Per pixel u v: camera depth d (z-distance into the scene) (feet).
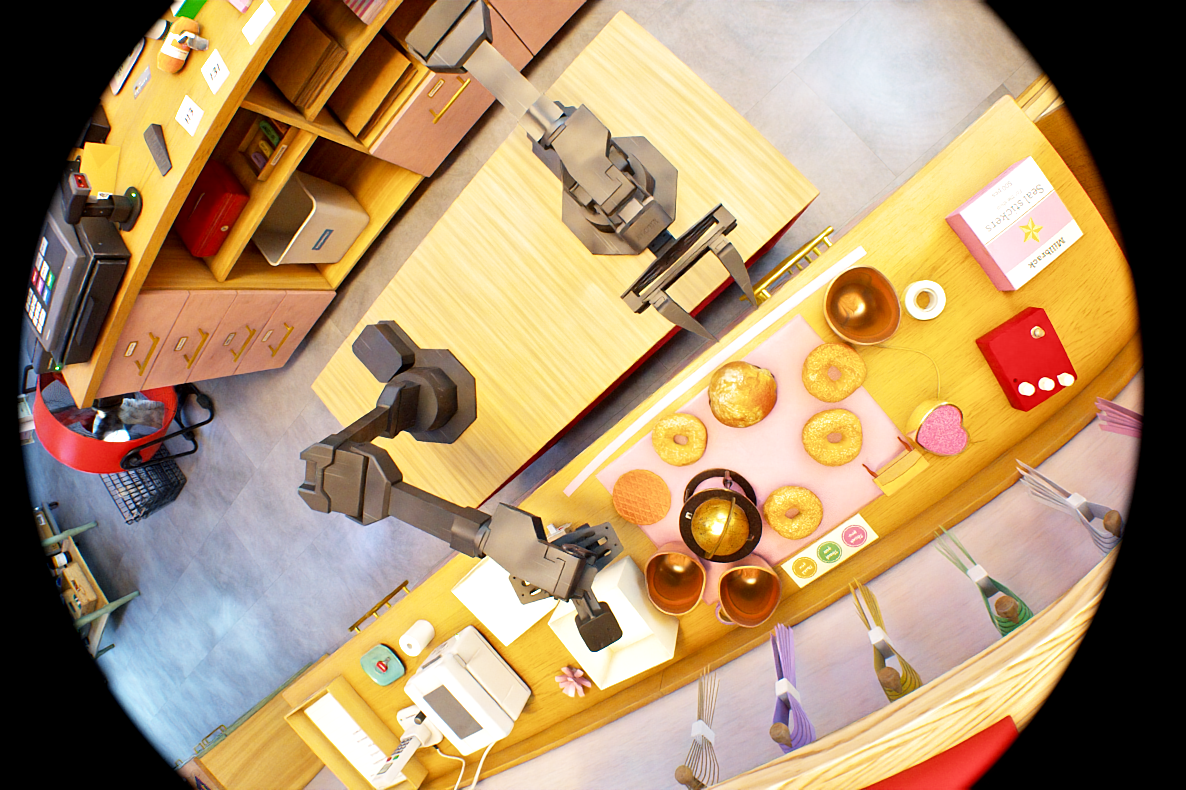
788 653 1.966
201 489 8.121
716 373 2.360
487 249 3.074
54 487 10.278
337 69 3.695
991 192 1.848
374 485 1.919
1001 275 1.921
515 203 2.974
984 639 1.478
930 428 2.096
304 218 5.811
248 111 4.190
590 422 5.836
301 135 4.059
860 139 4.548
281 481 7.457
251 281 5.012
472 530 1.784
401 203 5.694
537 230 2.963
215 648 8.939
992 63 4.021
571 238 2.913
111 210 3.218
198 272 4.476
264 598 8.114
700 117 2.600
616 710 2.763
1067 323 1.961
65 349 3.686
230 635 8.670
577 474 2.772
